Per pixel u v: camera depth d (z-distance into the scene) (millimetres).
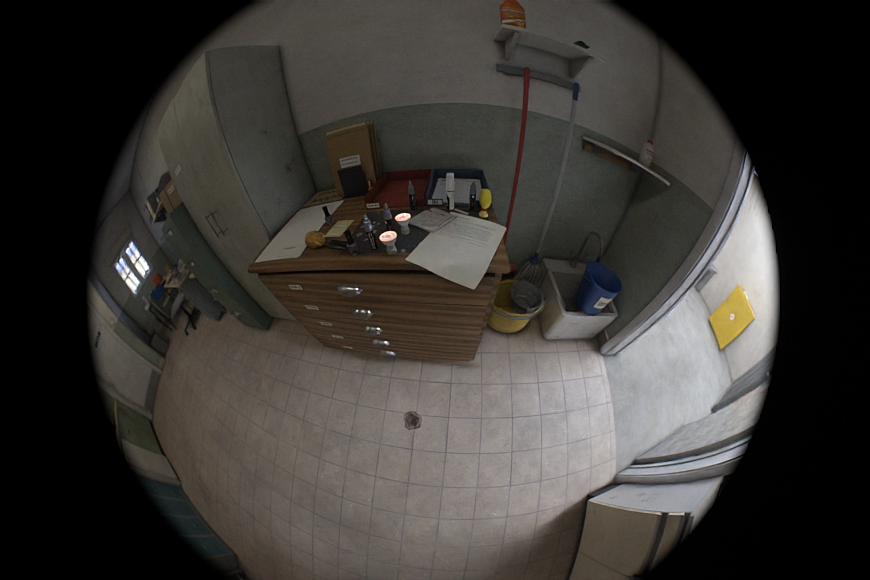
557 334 1164
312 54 316
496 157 814
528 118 611
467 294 610
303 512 558
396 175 910
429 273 562
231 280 984
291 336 1357
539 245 1117
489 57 394
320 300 724
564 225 1052
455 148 806
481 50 370
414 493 728
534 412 959
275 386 1092
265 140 504
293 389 1091
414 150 830
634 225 768
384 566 377
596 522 305
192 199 435
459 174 883
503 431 918
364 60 417
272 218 711
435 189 801
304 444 866
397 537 537
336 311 779
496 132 707
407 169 918
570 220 1013
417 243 567
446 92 573
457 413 1008
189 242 561
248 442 785
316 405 1035
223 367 1139
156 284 1042
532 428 902
